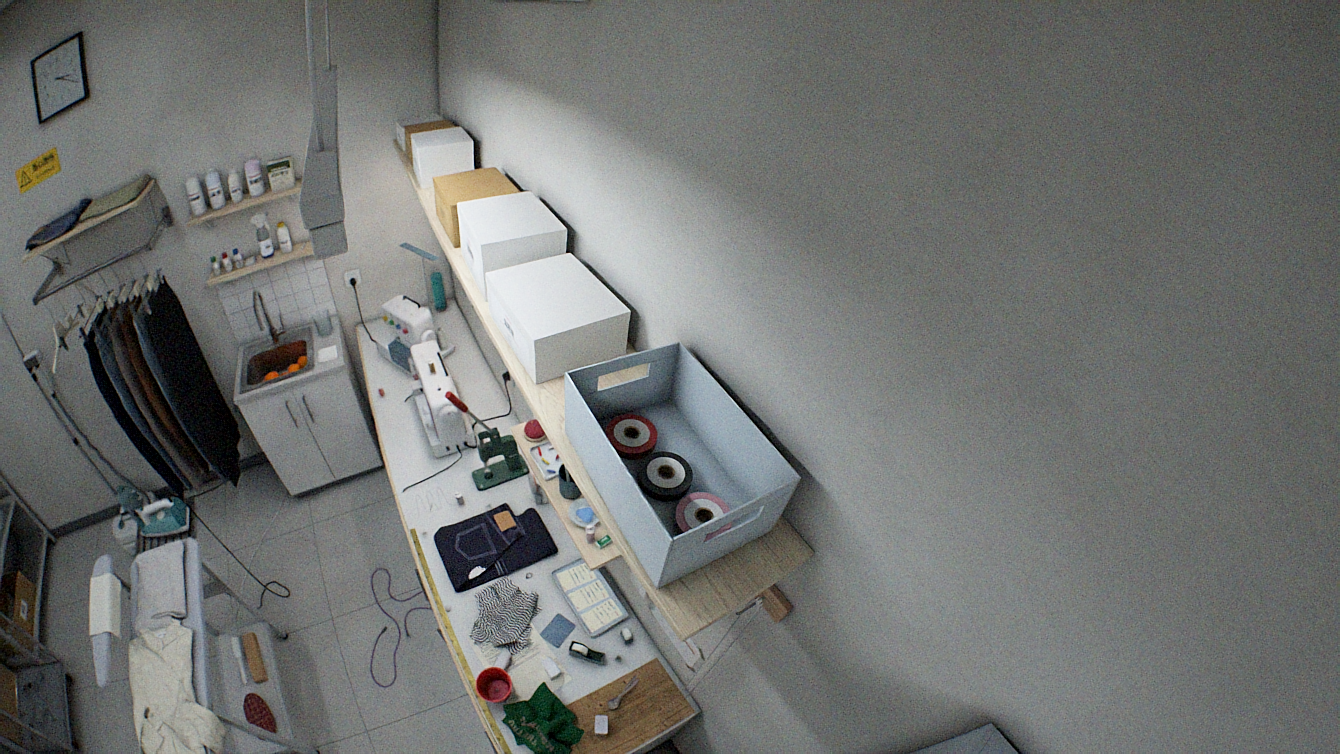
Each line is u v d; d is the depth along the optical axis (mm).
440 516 1680
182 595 1065
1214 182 175
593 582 1584
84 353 1365
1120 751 273
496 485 1819
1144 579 275
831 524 638
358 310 2371
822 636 715
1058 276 316
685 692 1335
